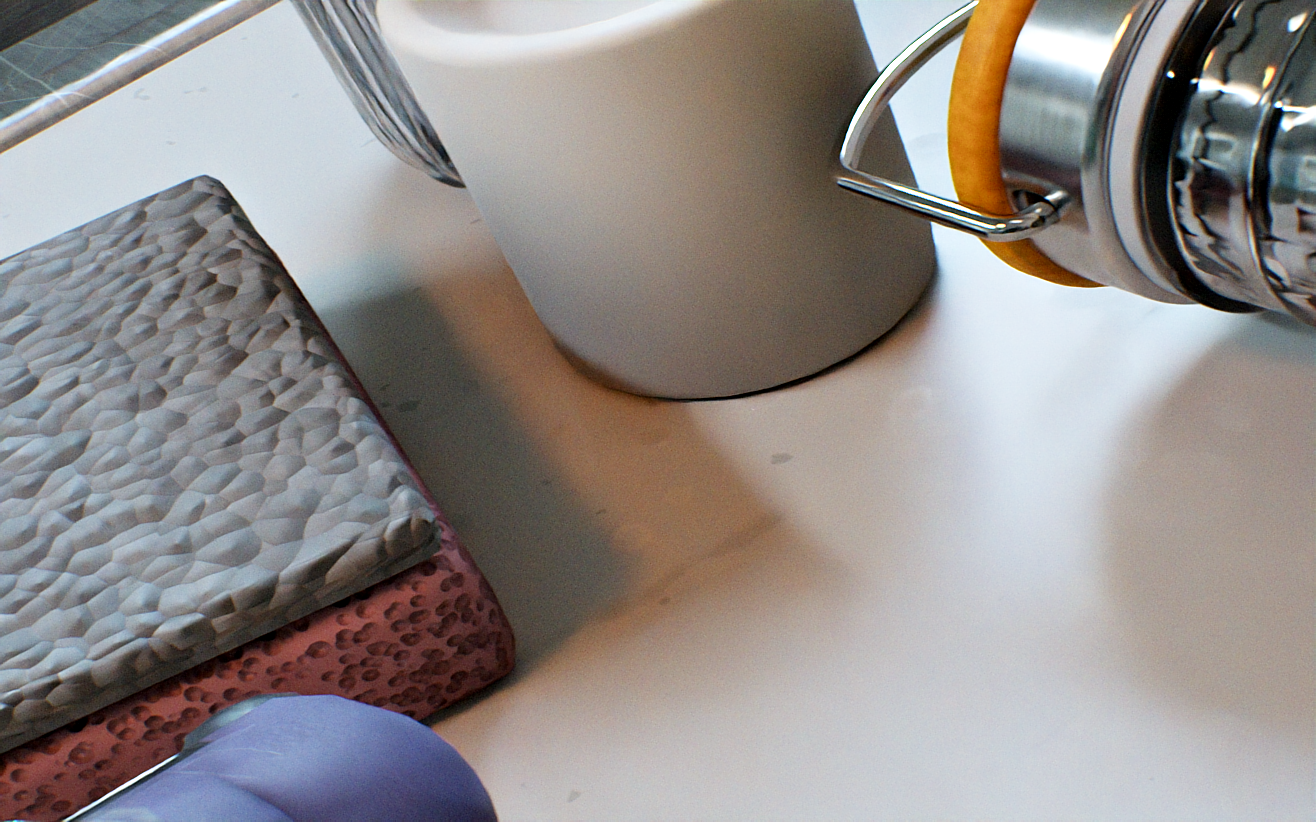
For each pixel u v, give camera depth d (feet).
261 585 0.672
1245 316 0.781
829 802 0.657
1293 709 0.634
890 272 0.816
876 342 0.832
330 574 0.673
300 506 0.698
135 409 0.770
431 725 0.735
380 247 0.998
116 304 0.835
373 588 0.691
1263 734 0.630
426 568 0.693
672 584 0.756
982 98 0.666
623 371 0.831
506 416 0.864
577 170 0.744
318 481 0.706
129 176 1.131
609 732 0.708
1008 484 0.747
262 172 1.091
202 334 0.797
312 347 0.771
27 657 0.677
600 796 0.686
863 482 0.770
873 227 0.799
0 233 1.122
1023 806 0.635
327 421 0.732
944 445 0.773
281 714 0.291
